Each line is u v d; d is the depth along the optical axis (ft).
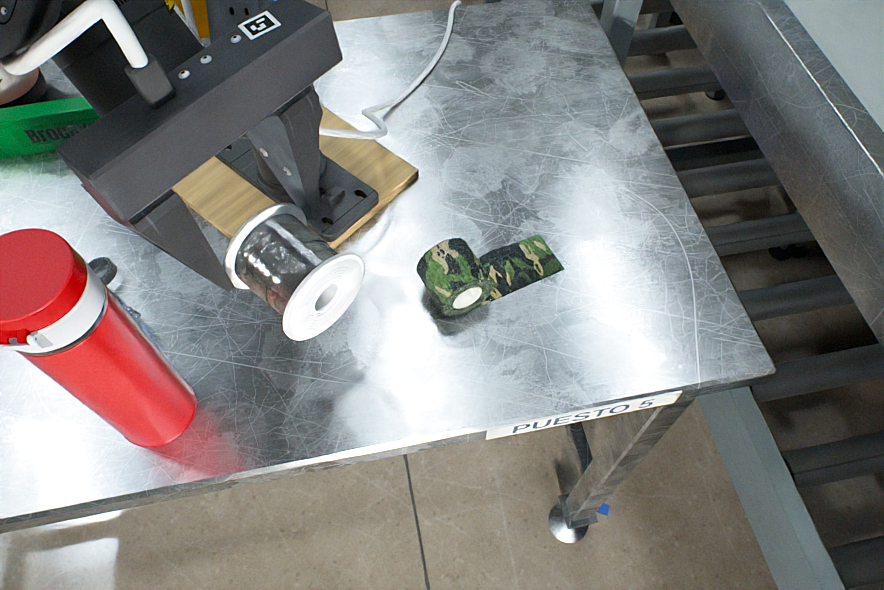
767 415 4.640
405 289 2.085
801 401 4.697
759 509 2.814
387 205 2.262
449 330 2.009
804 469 2.788
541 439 4.535
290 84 0.946
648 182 2.322
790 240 3.492
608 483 3.179
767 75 2.186
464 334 2.002
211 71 0.886
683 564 4.119
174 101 0.859
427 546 4.163
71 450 1.808
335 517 4.252
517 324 2.021
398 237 2.191
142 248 2.163
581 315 2.038
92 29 0.927
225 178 2.266
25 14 0.791
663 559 4.134
